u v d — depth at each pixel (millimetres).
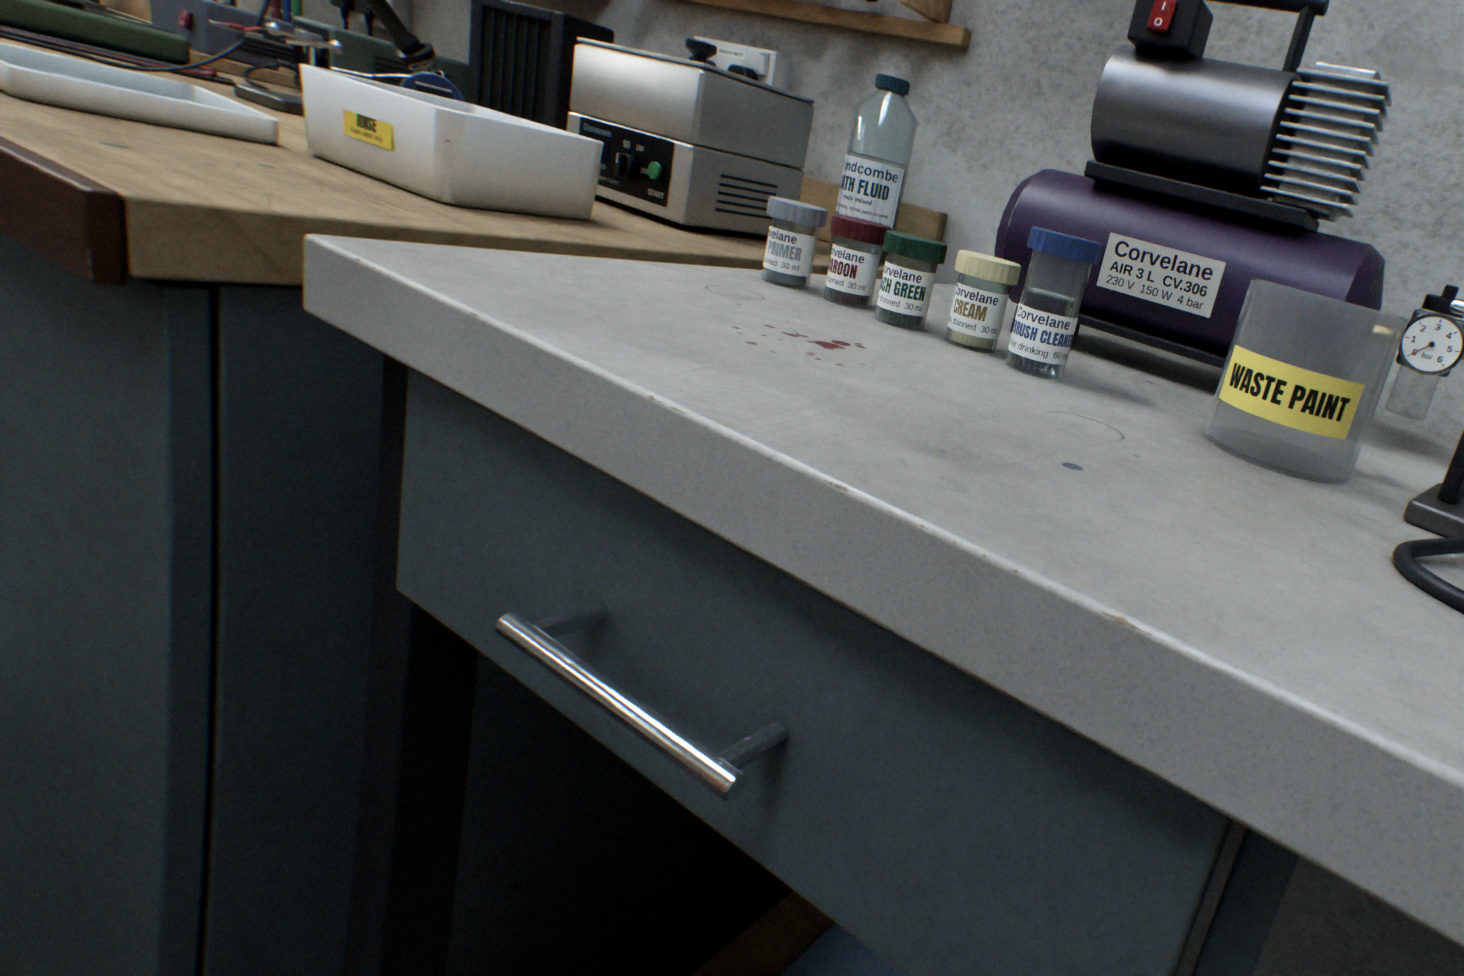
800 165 865
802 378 378
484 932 731
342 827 590
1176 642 219
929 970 289
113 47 1021
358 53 1141
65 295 475
